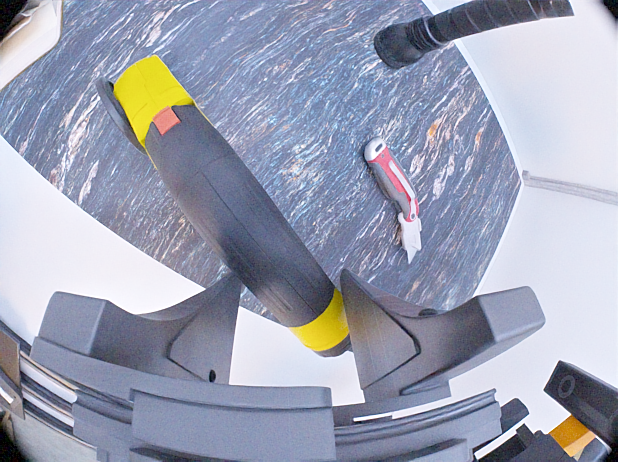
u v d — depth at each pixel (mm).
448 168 338
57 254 159
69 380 162
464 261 409
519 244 440
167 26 157
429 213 338
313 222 267
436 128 312
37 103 114
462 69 316
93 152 161
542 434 84
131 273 200
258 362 279
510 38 230
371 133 272
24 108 106
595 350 202
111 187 176
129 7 130
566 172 352
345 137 260
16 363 115
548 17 82
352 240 292
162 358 53
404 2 247
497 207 430
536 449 71
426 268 362
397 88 273
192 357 71
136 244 197
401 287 347
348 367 345
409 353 66
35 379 145
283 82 220
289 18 202
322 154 254
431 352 56
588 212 314
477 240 415
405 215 295
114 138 167
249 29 191
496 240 455
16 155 115
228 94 202
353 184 277
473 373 381
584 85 181
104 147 165
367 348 104
